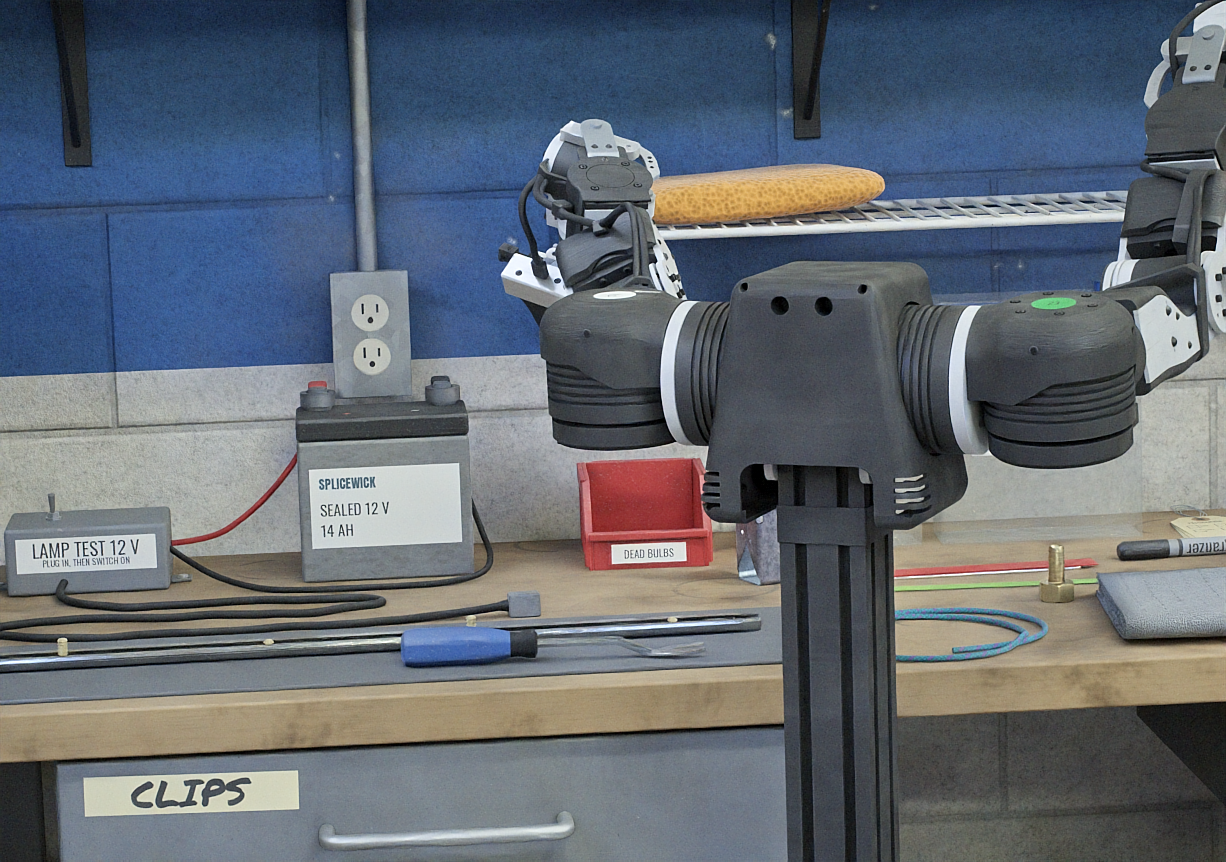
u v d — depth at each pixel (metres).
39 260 3.282
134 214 3.282
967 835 3.436
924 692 2.760
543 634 2.865
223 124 3.276
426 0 3.274
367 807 2.747
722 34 3.300
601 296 2.460
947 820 3.433
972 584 3.064
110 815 2.731
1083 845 3.447
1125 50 3.332
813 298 2.349
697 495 3.246
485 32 3.283
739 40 3.302
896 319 2.359
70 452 3.311
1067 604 2.976
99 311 3.293
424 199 3.301
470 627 2.801
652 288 2.606
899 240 3.343
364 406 3.213
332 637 2.870
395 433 3.152
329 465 3.152
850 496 2.393
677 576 3.146
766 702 2.751
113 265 3.288
